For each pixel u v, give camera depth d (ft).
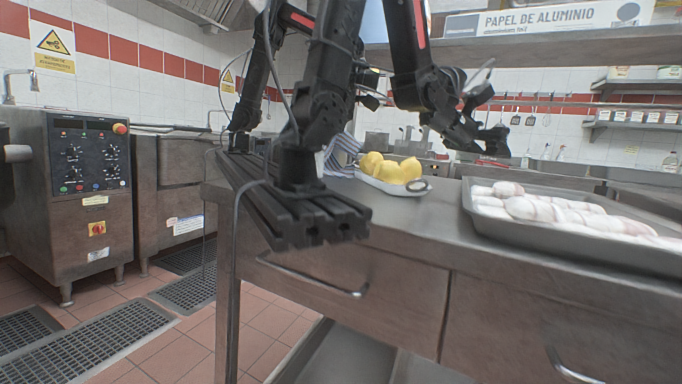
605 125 6.863
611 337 0.935
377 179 2.042
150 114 7.500
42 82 5.509
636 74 7.111
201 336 4.022
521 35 2.174
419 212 1.529
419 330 1.240
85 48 6.035
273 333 4.222
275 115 12.472
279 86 0.919
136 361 3.506
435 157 7.654
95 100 6.341
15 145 3.797
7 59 5.050
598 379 0.964
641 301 0.871
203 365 3.544
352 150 2.722
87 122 4.114
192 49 8.321
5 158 3.695
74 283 4.965
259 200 1.007
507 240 1.125
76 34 5.864
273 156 12.449
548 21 2.309
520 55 2.462
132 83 6.983
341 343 3.340
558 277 0.963
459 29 2.612
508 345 1.082
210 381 3.333
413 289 1.232
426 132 8.744
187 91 8.384
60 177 3.931
